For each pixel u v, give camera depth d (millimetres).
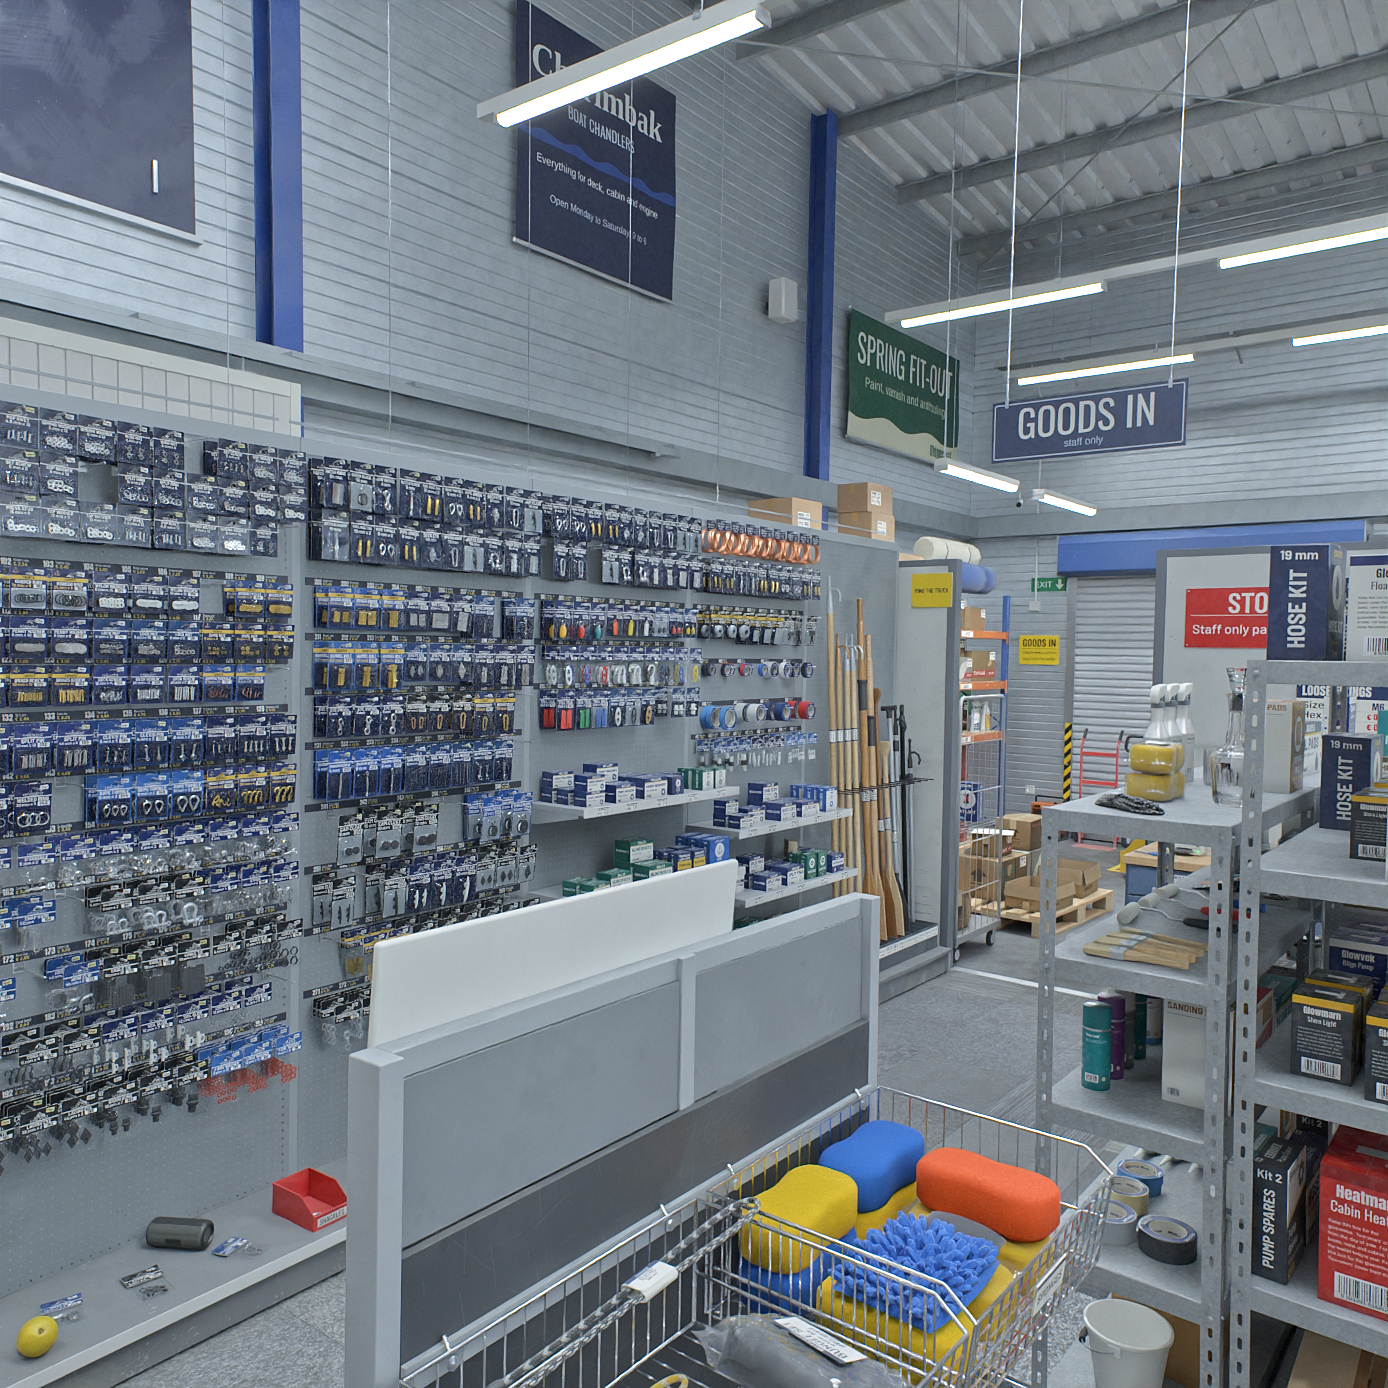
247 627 3388
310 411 5870
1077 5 7956
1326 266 10124
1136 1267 2593
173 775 3210
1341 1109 2291
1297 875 2326
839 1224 1568
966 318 11925
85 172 4950
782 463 9321
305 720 3633
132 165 5103
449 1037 1194
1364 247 9950
